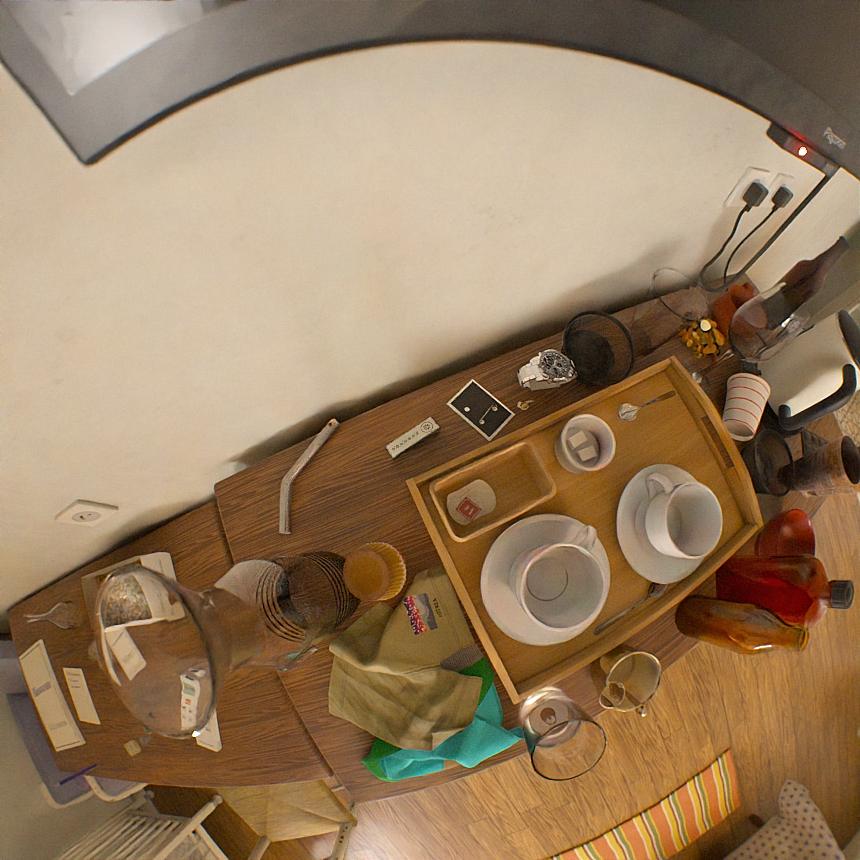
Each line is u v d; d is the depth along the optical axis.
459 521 0.374
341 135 0.143
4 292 0.084
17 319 0.104
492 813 0.857
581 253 0.354
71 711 0.349
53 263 0.101
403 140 0.162
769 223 0.411
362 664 0.320
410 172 0.188
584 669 0.340
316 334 0.306
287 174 0.153
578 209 0.278
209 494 0.517
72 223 0.093
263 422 0.403
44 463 0.217
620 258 0.393
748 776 0.735
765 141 0.194
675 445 0.411
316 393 0.403
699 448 0.409
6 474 0.180
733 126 0.178
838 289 0.942
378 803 0.883
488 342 0.481
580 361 0.451
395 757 0.296
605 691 0.301
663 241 0.383
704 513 0.338
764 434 0.382
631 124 0.182
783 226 0.180
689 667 1.009
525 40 0.055
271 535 0.398
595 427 0.396
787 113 0.053
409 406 0.444
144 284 0.162
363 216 0.208
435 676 0.333
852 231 0.639
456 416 0.439
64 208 0.082
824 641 0.920
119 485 0.342
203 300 0.204
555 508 0.393
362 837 0.810
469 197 0.227
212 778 0.350
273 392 0.357
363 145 0.156
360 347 0.359
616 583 0.363
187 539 0.492
